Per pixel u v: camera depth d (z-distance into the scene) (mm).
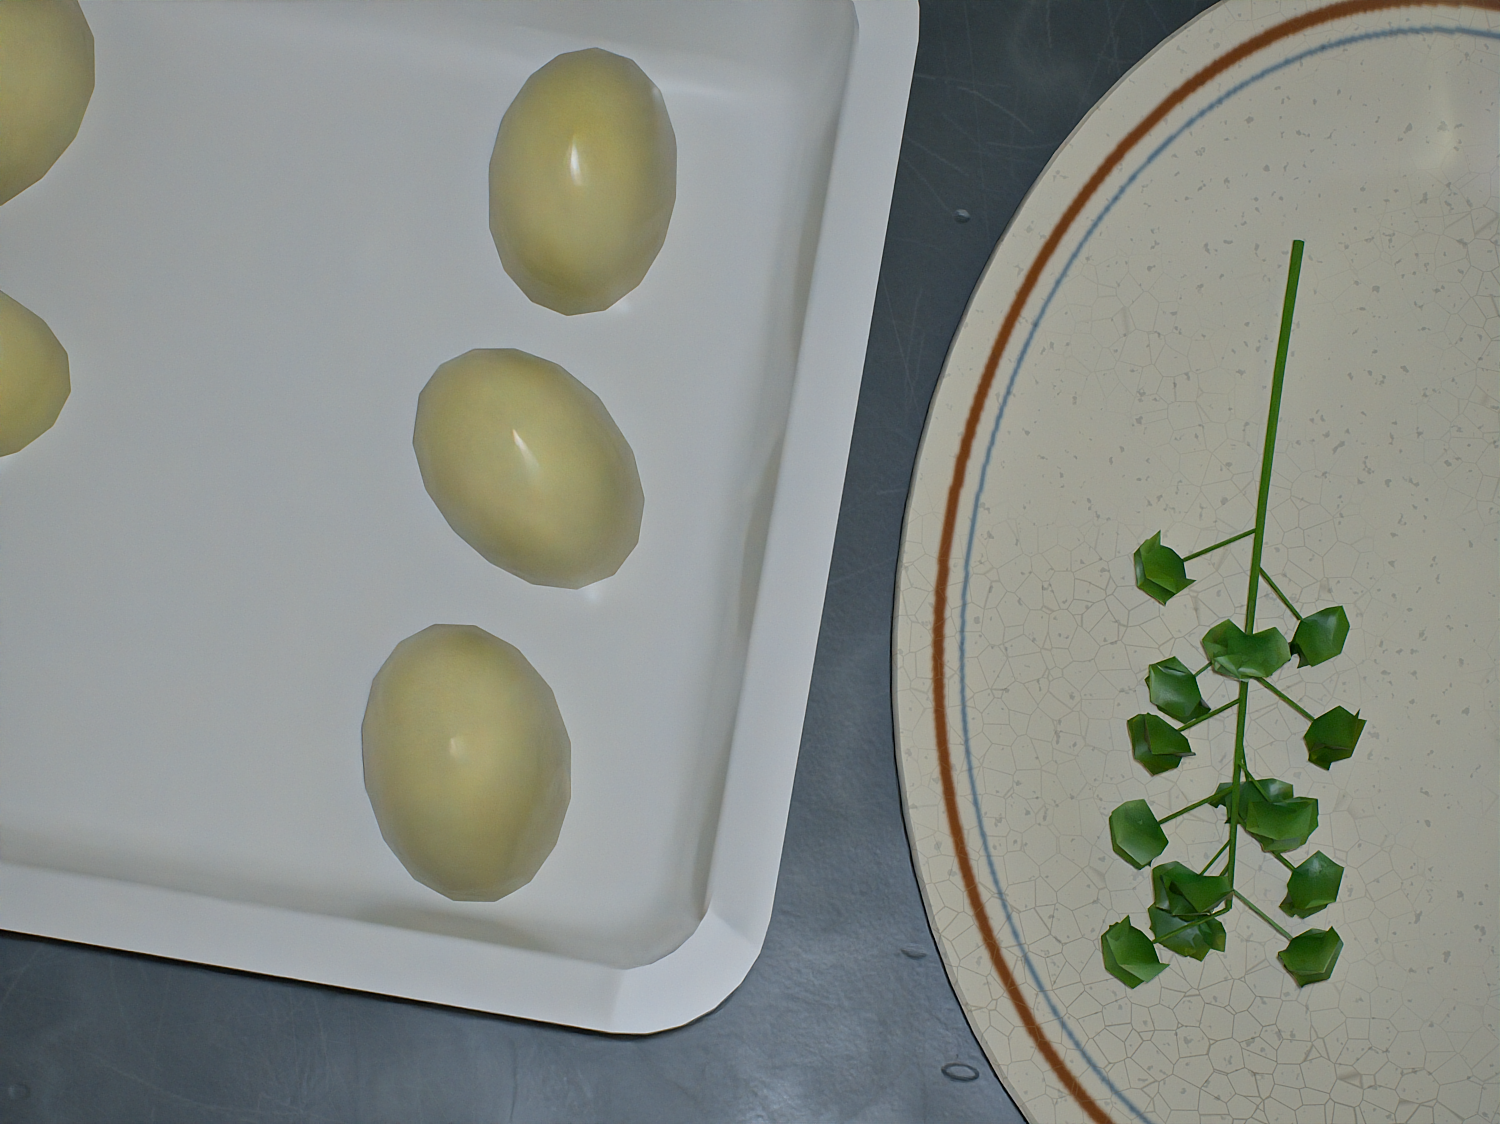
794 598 760
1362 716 807
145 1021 804
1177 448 819
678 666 812
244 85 839
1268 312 825
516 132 804
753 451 813
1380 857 801
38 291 830
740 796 752
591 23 830
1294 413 820
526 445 783
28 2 813
